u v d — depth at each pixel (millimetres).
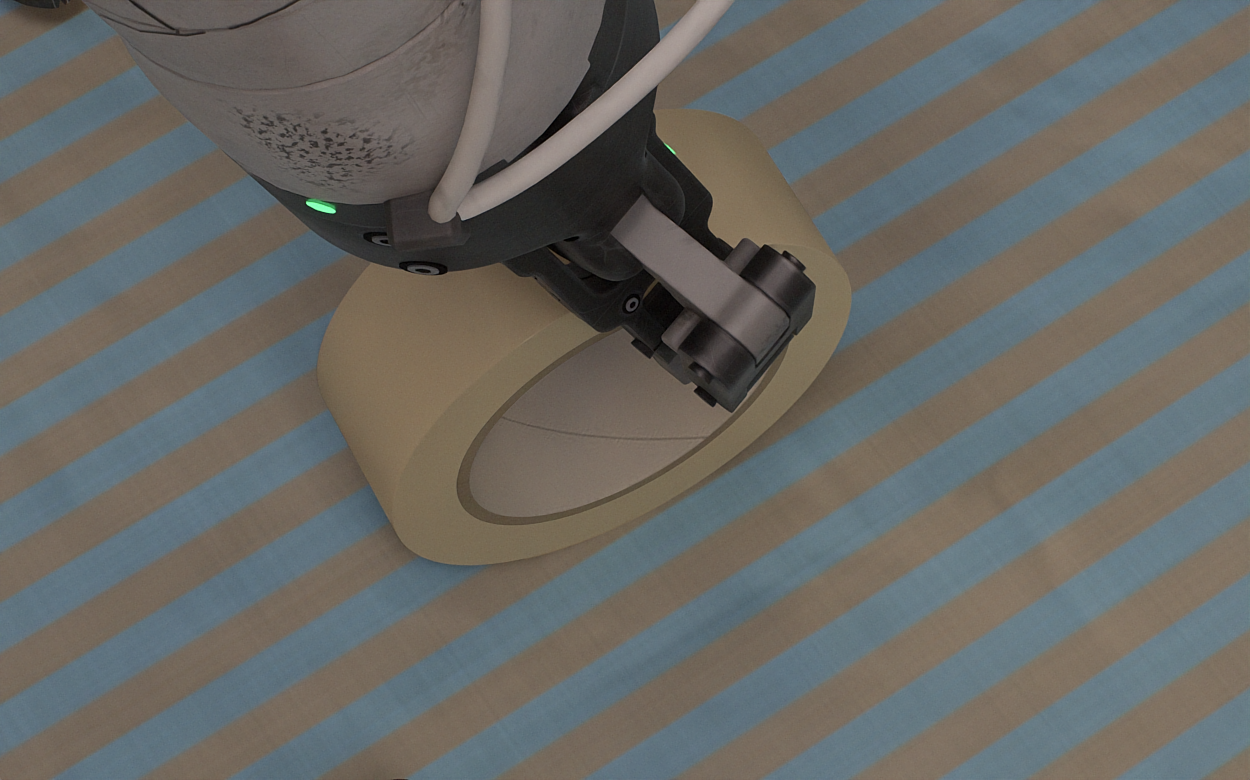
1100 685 699
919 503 721
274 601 715
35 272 757
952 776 690
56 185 769
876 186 761
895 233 755
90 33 789
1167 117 768
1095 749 692
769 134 769
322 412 737
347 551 720
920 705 698
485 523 683
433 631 710
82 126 777
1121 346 738
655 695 701
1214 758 690
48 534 725
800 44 781
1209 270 747
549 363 634
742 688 701
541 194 503
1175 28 780
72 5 794
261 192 766
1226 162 761
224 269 756
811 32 782
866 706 698
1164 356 737
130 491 729
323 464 731
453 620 711
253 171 487
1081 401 732
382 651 708
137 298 753
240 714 702
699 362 537
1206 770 689
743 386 563
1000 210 757
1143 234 752
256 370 743
